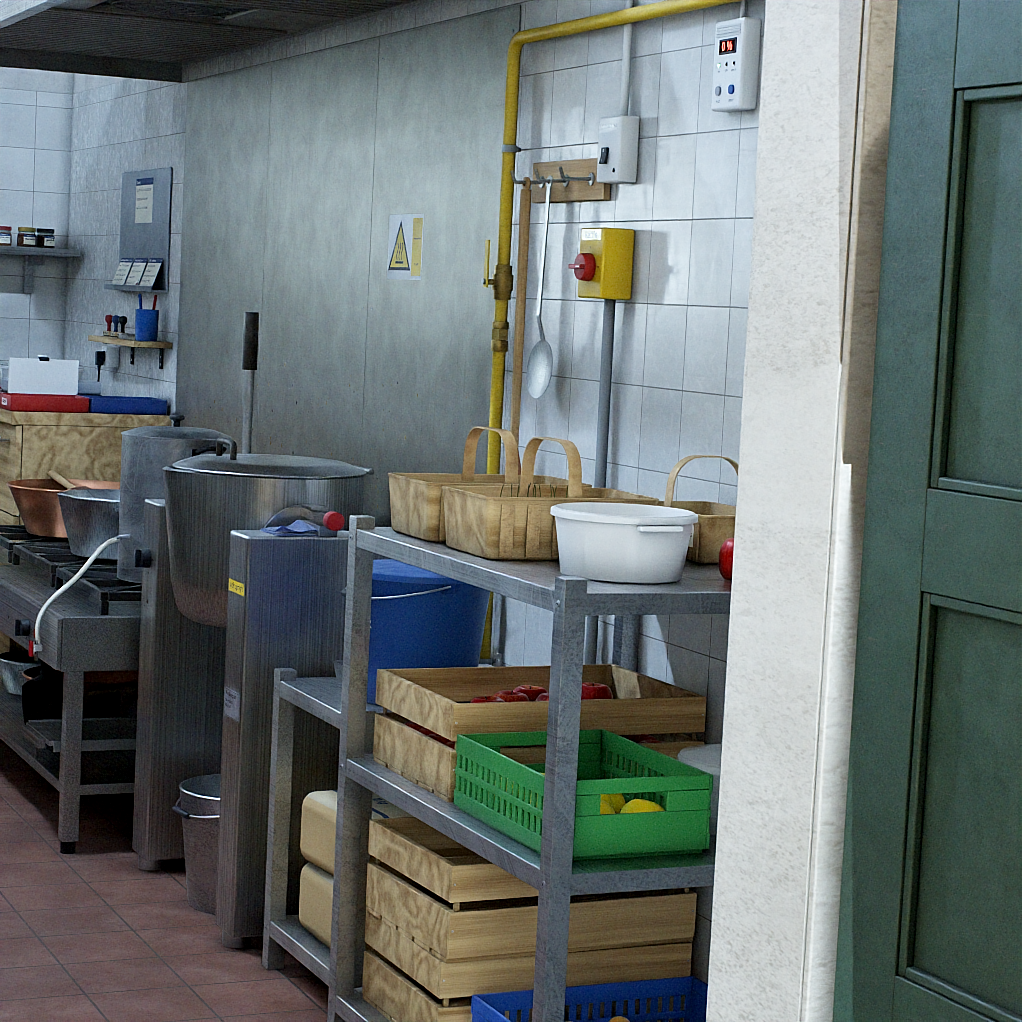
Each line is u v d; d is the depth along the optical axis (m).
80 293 8.005
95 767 5.582
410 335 5.202
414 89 5.194
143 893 5.070
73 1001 4.283
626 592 3.235
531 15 4.636
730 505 3.837
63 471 6.838
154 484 5.519
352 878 3.999
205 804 4.893
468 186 4.910
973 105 2.170
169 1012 4.247
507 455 3.807
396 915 3.854
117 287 7.344
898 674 2.248
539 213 4.592
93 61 6.778
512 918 3.716
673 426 4.076
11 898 4.975
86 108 7.952
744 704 2.485
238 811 4.623
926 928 2.228
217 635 5.250
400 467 5.250
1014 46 2.096
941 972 2.206
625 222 4.252
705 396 3.972
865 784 2.296
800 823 2.379
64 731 5.360
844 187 2.315
